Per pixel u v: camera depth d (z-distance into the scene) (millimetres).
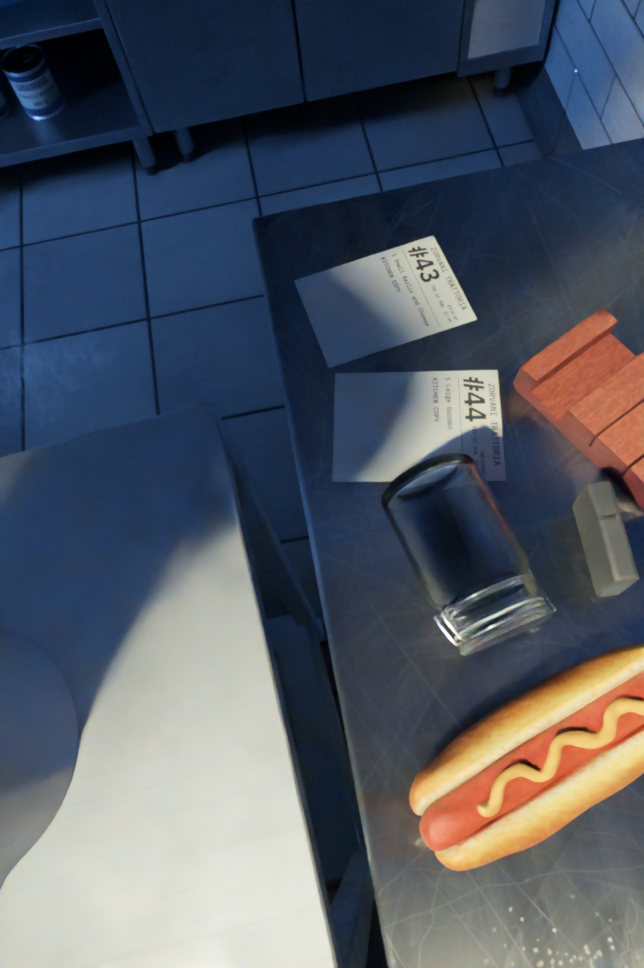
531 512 412
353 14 1428
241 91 1540
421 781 325
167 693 408
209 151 1802
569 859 342
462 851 310
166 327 1596
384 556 410
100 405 1530
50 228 1749
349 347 468
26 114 1656
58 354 1595
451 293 477
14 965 361
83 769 396
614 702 322
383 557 410
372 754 369
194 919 362
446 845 310
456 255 491
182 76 1485
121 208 1753
